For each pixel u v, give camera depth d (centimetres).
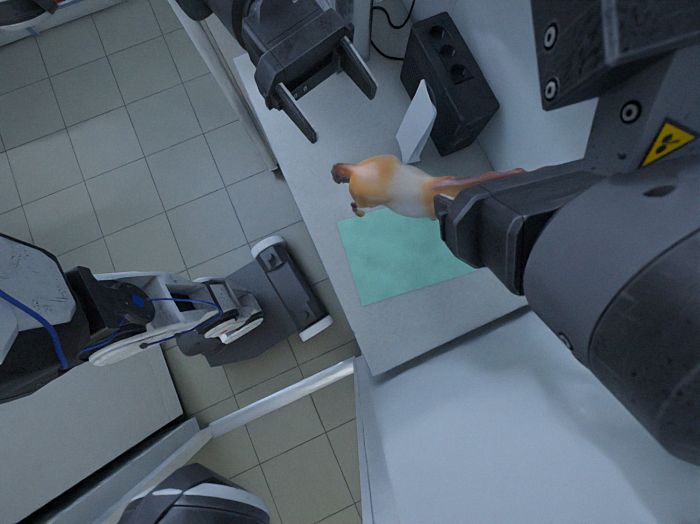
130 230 154.6
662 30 6.7
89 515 82.0
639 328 7.0
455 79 57.7
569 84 8.4
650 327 6.8
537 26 9.2
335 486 137.9
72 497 90.2
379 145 71.2
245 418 141.1
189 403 142.7
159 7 173.8
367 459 51.3
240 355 129.7
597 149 10.2
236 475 138.3
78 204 156.4
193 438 130.0
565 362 39.7
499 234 13.9
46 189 157.4
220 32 78.5
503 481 25.2
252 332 131.1
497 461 27.7
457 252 17.6
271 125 71.7
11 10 29.4
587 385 32.8
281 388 144.0
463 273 66.6
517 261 13.5
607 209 8.9
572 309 9.3
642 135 8.5
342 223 68.1
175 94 165.9
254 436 140.8
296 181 69.7
